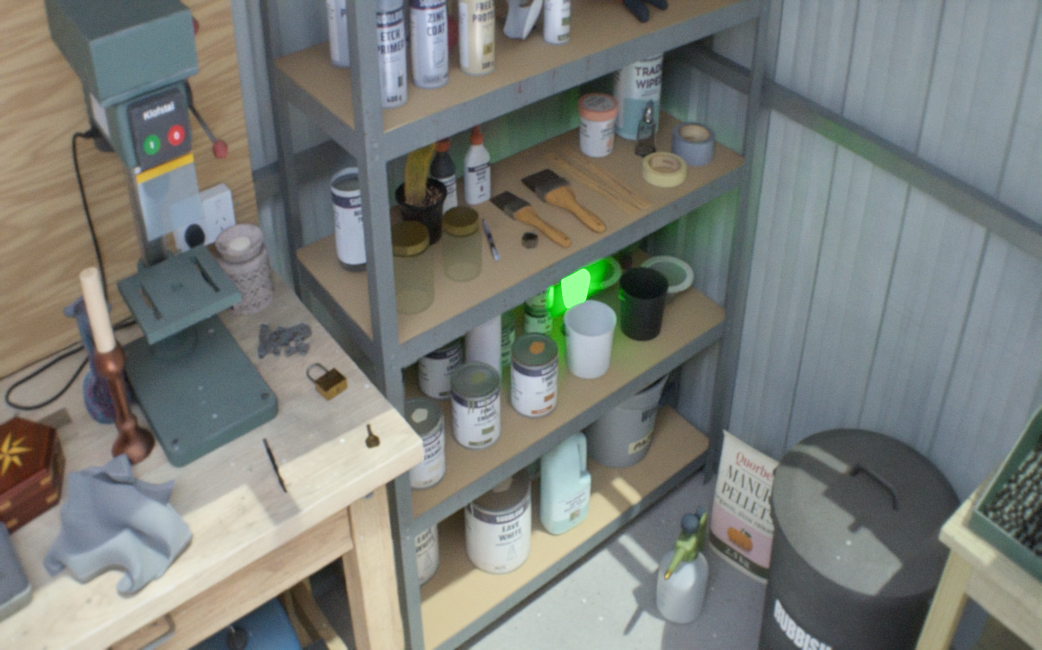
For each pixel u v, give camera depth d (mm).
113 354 1378
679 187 2141
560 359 2318
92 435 1508
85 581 1279
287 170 1862
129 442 1456
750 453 2367
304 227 2001
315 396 1590
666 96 2502
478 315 1827
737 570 2493
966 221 1890
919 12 1831
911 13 1841
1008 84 1728
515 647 2317
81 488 1356
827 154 2150
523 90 1677
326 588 2422
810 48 2079
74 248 1614
